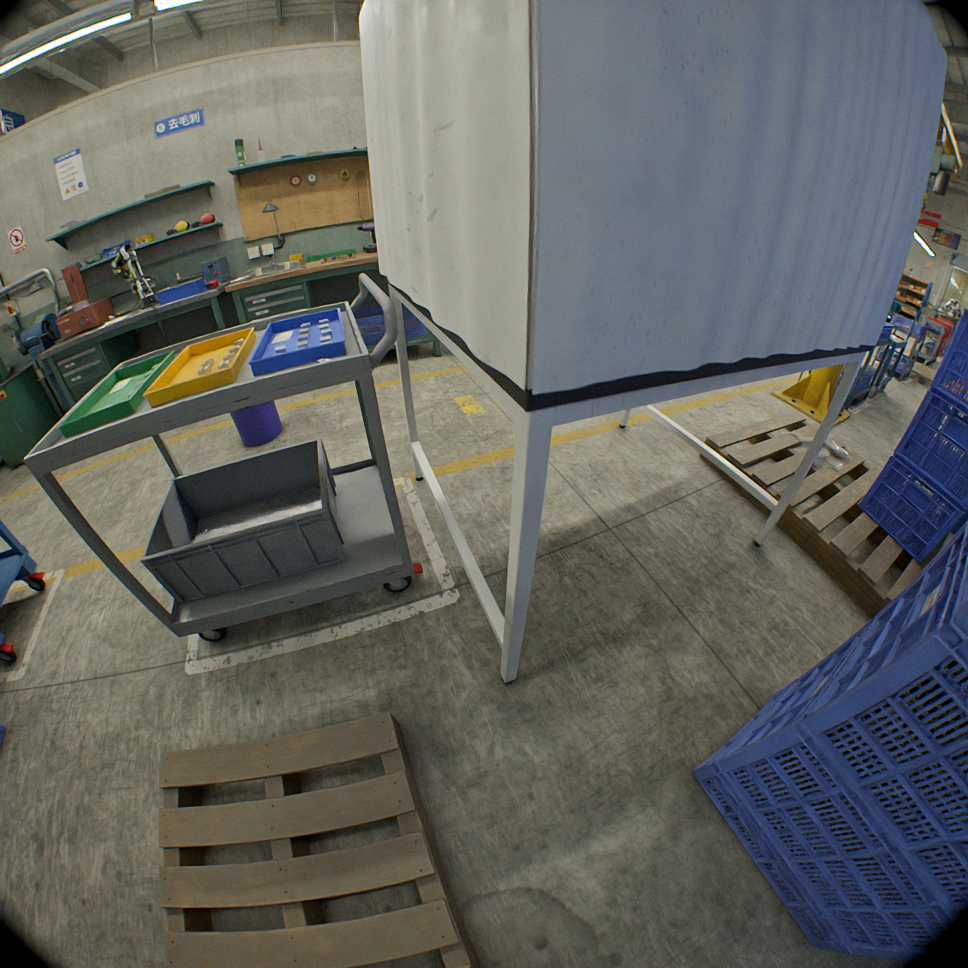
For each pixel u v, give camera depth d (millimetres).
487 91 241
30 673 745
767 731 563
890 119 272
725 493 1535
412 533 1412
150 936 300
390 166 660
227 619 913
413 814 601
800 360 568
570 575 1239
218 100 1573
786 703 611
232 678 915
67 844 388
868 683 305
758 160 282
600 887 514
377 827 639
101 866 387
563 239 280
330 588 1000
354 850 518
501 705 898
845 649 584
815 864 337
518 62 196
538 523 534
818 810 361
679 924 412
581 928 444
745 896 421
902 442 977
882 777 259
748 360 495
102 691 785
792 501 1286
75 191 1420
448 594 1193
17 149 971
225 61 1410
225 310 2528
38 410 1933
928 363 3869
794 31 175
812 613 1001
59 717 667
